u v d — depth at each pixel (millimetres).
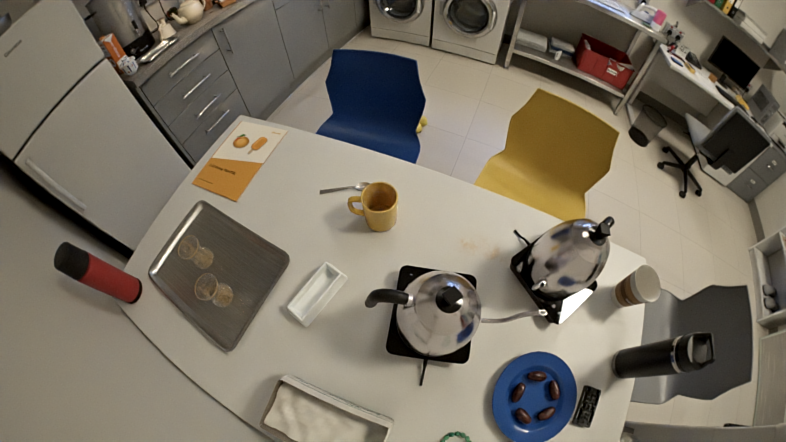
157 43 1010
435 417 485
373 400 506
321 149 803
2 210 346
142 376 385
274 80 1739
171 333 561
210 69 1234
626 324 538
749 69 951
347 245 663
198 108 1280
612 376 485
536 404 477
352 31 2411
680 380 607
